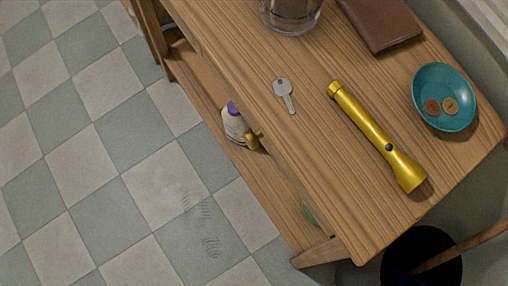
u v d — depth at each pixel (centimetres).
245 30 53.8
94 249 124.4
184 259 123.7
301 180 47.4
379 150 46.7
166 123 137.9
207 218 127.7
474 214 72.1
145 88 142.2
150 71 144.4
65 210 128.5
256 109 50.1
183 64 125.8
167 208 128.8
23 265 122.1
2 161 134.3
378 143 46.4
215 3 55.4
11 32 153.1
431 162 47.7
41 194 130.3
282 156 48.6
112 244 125.0
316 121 49.6
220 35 53.6
